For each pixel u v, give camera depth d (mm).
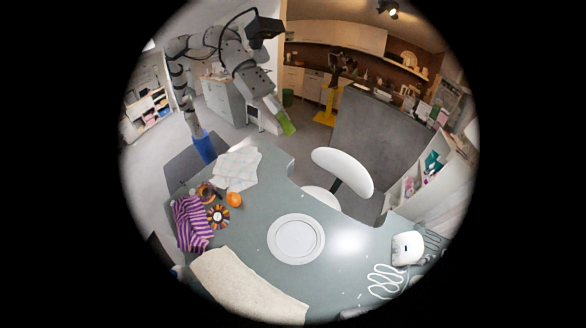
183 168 1311
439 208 462
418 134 758
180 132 1886
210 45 227
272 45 1119
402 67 1477
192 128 680
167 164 1288
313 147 1837
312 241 349
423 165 730
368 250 297
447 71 650
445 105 565
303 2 968
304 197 466
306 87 2668
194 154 1527
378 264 243
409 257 189
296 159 1653
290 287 211
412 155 875
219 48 209
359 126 1120
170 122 2152
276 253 296
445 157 601
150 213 682
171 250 383
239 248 292
